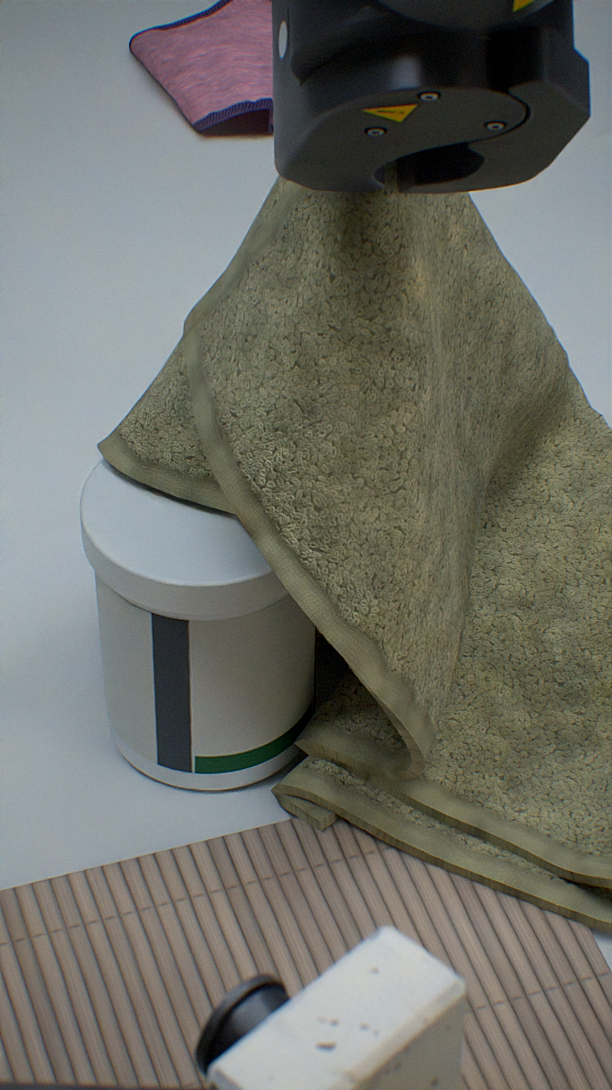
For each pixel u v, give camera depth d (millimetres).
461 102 619
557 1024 788
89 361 1020
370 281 737
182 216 1087
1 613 920
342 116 627
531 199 1095
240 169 1111
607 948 814
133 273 1060
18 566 937
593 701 869
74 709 887
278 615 817
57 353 1023
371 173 674
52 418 995
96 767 868
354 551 762
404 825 837
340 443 753
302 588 766
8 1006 793
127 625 821
